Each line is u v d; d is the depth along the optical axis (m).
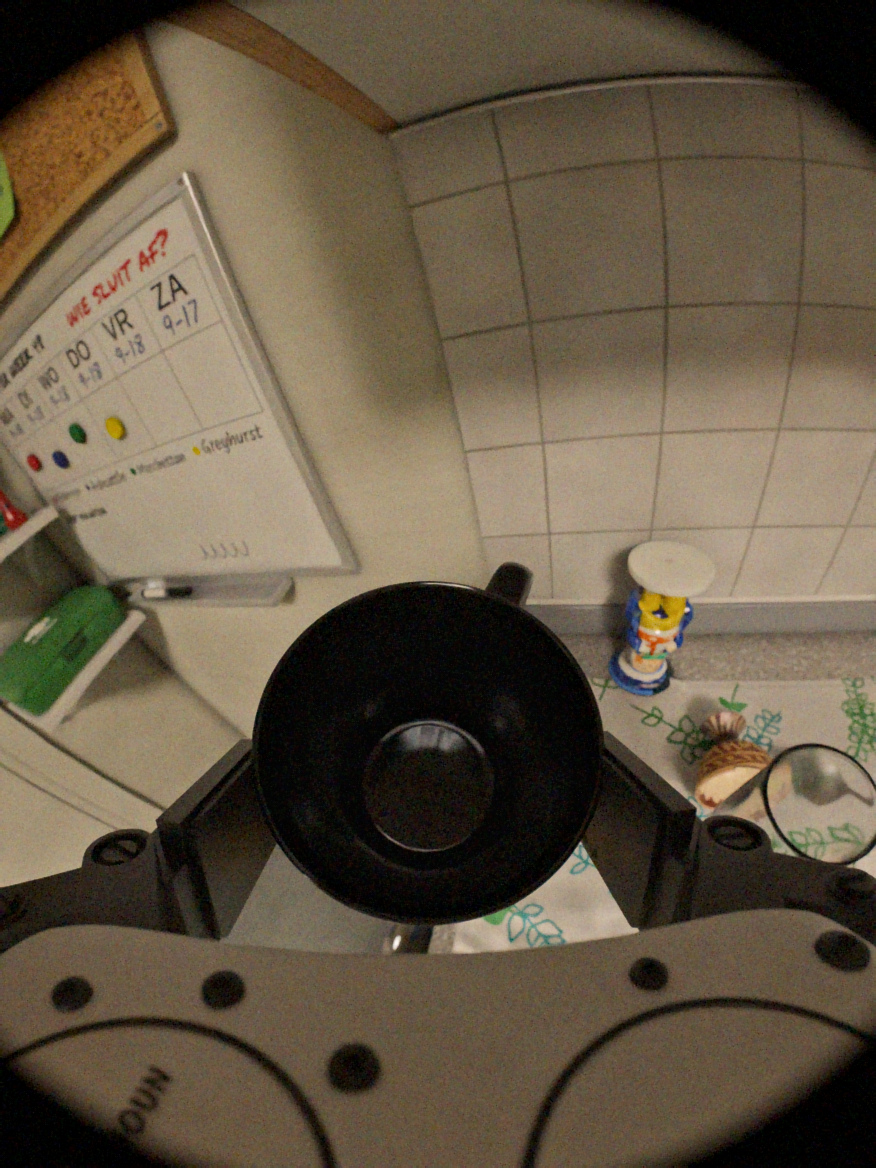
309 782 0.111
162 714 0.931
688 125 0.142
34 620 0.645
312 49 0.088
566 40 0.100
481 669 0.143
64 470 0.500
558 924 0.255
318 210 0.237
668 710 0.364
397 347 0.305
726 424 0.269
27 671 0.502
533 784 0.127
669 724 0.353
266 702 0.093
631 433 0.298
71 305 0.310
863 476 0.252
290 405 0.364
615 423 0.296
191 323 0.311
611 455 0.316
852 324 0.185
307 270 0.272
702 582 0.287
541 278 0.237
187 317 0.308
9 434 0.472
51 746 0.646
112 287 0.292
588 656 0.440
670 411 0.276
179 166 0.216
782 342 0.214
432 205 0.217
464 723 0.197
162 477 0.462
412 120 0.179
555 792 0.098
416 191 0.212
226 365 0.337
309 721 0.117
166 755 0.929
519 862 0.081
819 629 0.364
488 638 0.123
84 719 0.733
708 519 0.329
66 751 0.684
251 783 0.083
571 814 0.081
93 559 0.653
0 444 0.507
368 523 0.449
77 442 0.439
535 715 0.125
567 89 0.146
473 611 0.117
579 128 0.163
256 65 0.158
